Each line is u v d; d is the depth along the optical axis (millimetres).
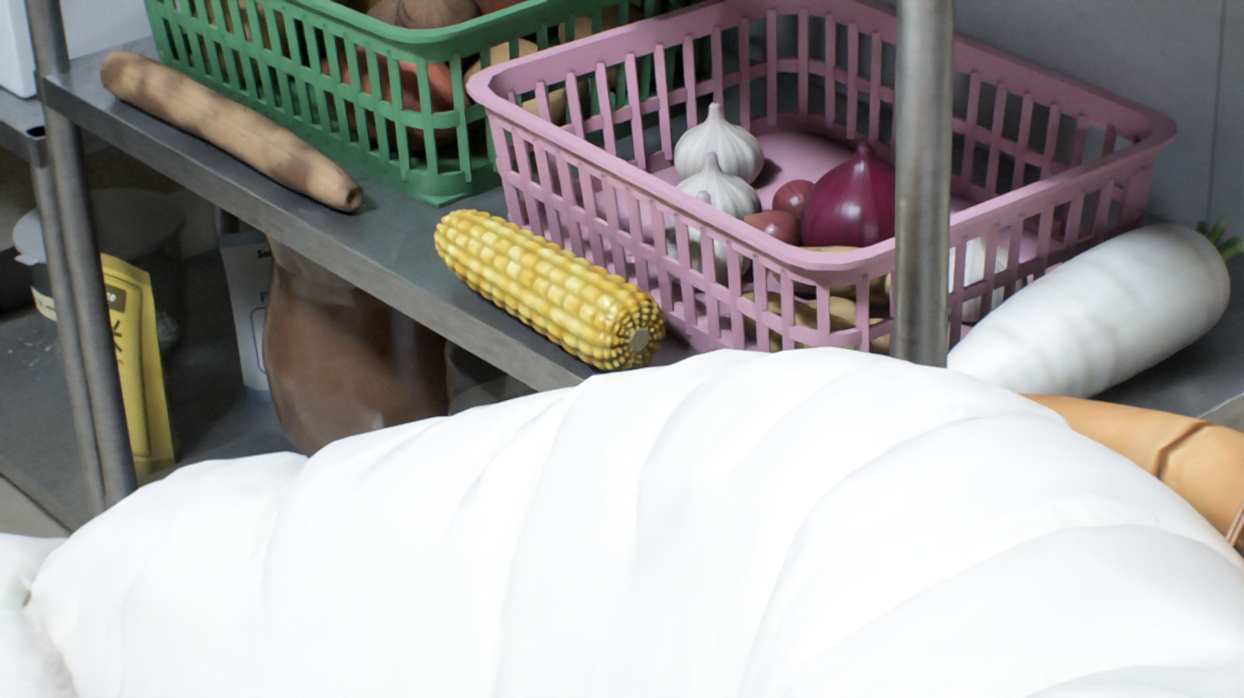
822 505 680
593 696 799
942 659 562
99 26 1928
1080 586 570
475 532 899
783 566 681
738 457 763
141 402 2055
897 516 645
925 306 1102
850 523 655
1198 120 1457
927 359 1115
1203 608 551
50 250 1889
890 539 635
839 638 612
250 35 1690
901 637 583
